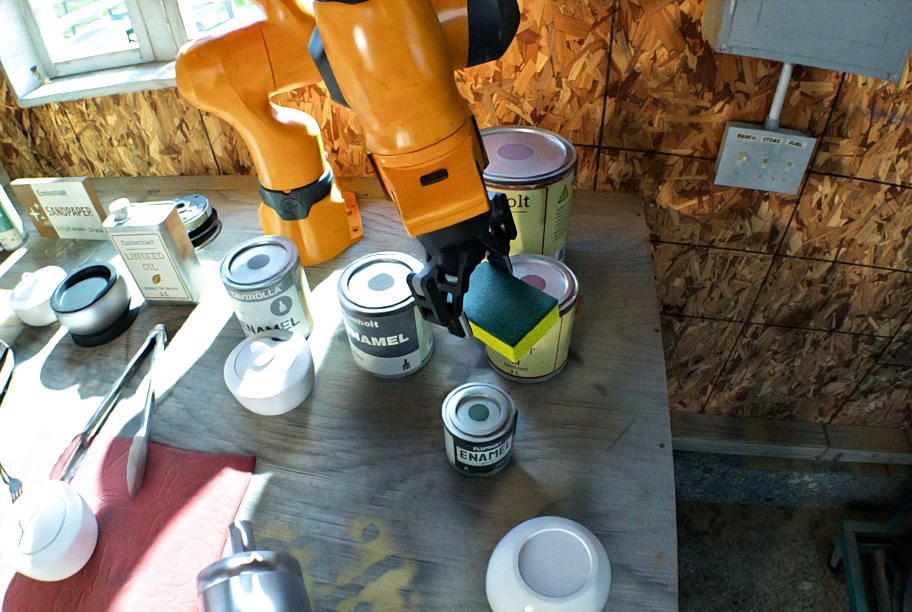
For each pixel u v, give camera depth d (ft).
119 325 2.572
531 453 1.967
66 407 2.230
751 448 4.400
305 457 2.009
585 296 2.554
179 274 2.531
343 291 2.073
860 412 4.147
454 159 1.273
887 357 3.628
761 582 4.300
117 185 3.805
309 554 1.724
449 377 2.255
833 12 1.864
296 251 2.290
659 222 3.307
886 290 3.207
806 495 4.601
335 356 2.378
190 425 2.139
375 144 1.287
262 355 2.060
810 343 3.724
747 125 2.659
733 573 4.408
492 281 1.794
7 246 3.257
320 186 2.635
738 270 3.421
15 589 1.585
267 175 2.521
